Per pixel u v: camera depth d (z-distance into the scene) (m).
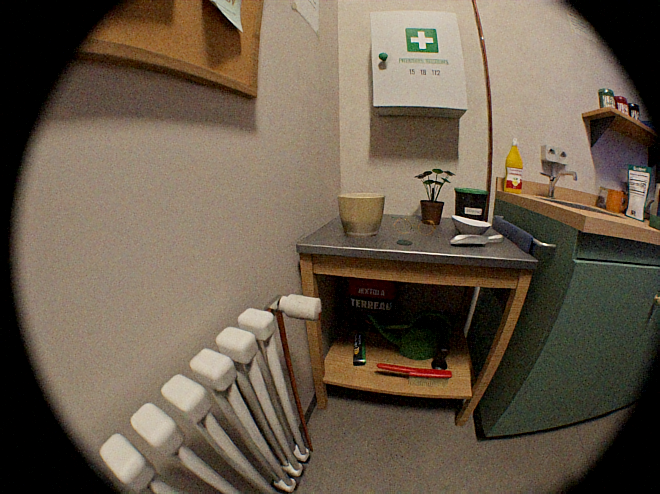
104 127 0.137
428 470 0.548
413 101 0.710
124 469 0.082
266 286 0.508
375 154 0.951
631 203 0.415
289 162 0.565
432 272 0.557
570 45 0.466
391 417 0.806
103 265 0.162
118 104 0.144
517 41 0.580
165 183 0.239
